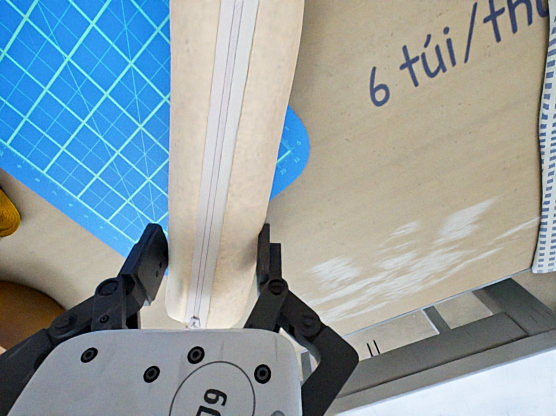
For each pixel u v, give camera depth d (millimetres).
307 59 156
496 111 170
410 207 199
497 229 209
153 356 96
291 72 123
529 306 252
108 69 153
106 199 188
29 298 217
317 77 160
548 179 186
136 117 165
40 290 226
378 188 192
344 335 260
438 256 219
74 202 189
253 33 102
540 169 188
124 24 144
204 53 103
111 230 199
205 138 118
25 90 157
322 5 144
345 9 145
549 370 230
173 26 107
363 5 145
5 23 143
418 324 1453
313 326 120
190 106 113
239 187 129
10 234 186
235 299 167
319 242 211
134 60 152
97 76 155
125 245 205
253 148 123
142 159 177
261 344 102
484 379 234
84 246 208
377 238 210
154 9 142
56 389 88
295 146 175
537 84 164
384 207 199
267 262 138
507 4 145
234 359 96
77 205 190
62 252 210
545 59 158
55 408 83
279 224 203
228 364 95
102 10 141
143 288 141
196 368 93
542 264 219
